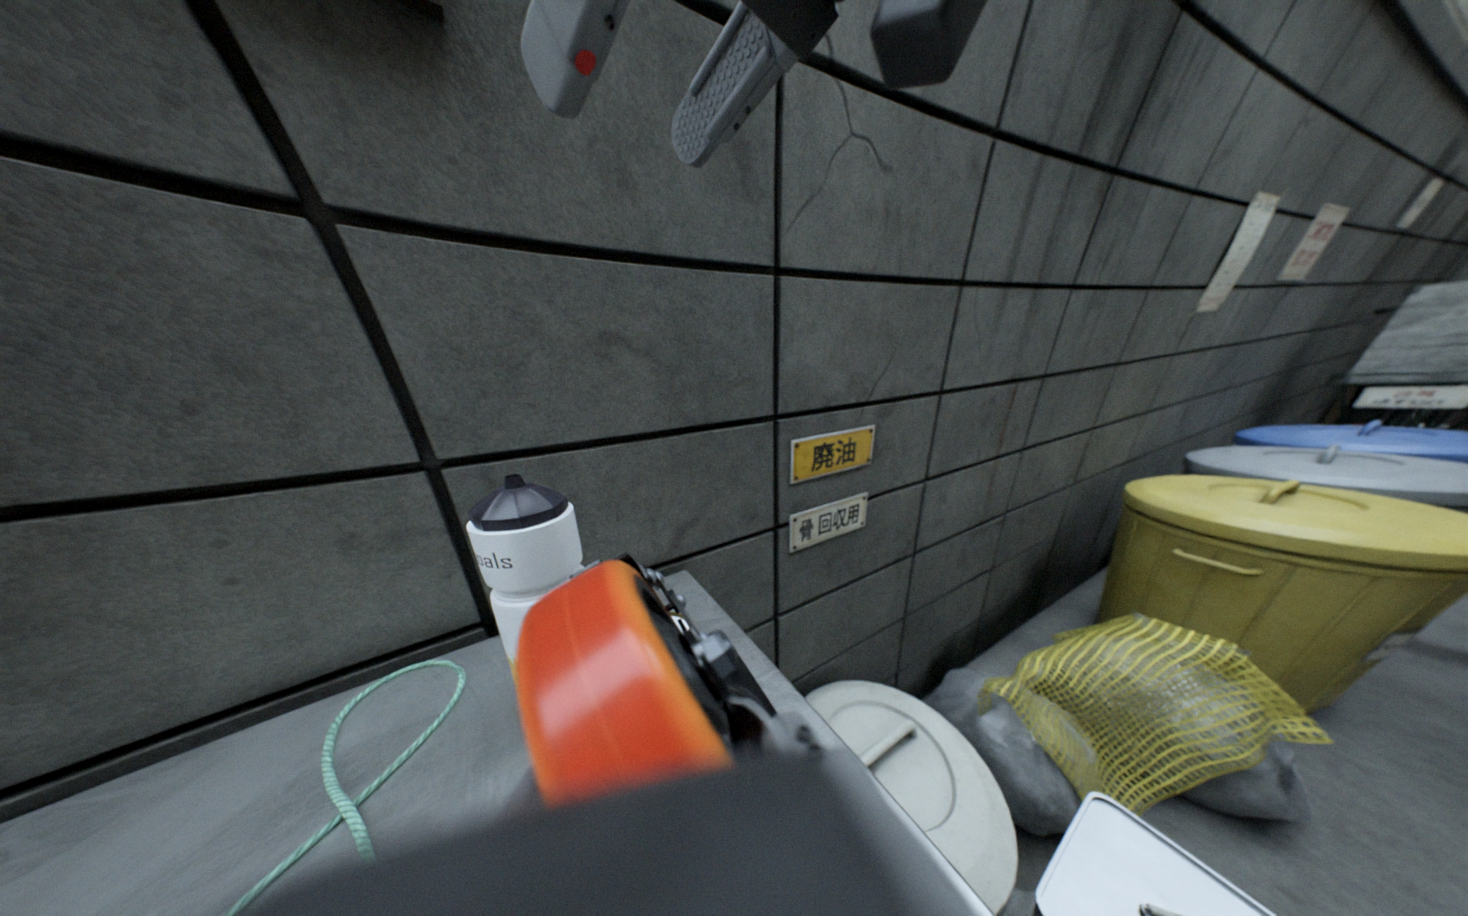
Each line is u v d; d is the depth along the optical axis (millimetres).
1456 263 3204
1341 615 1007
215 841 267
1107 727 1001
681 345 446
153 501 301
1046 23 591
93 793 306
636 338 417
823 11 188
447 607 401
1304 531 975
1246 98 955
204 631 325
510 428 380
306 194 292
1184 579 1134
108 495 285
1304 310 1898
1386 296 2600
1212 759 906
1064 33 615
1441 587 959
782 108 432
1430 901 865
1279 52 949
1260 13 858
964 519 966
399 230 316
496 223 333
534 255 351
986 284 733
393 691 352
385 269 309
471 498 382
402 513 358
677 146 255
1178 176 934
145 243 264
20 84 242
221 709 345
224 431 296
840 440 633
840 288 543
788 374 540
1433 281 3115
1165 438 1611
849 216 515
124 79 252
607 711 79
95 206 256
